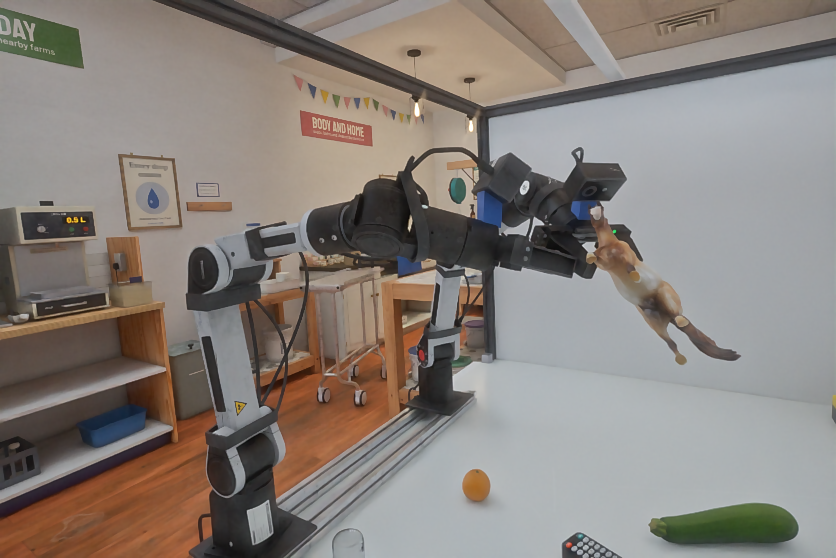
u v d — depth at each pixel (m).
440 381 1.083
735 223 1.117
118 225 3.053
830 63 0.992
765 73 1.052
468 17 3.367
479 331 3.598
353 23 3.573
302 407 3.230
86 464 2.408
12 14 2.581
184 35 3.407
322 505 0.738
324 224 0.497
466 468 0.876
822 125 1.011
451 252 0.485
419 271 5.731
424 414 1.108
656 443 0.932
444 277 0.998
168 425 2.807
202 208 3.529
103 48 2.963
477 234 0.486
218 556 0.627
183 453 2.668
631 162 1.225
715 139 1.118
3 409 2.225
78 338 2.850
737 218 1.114
